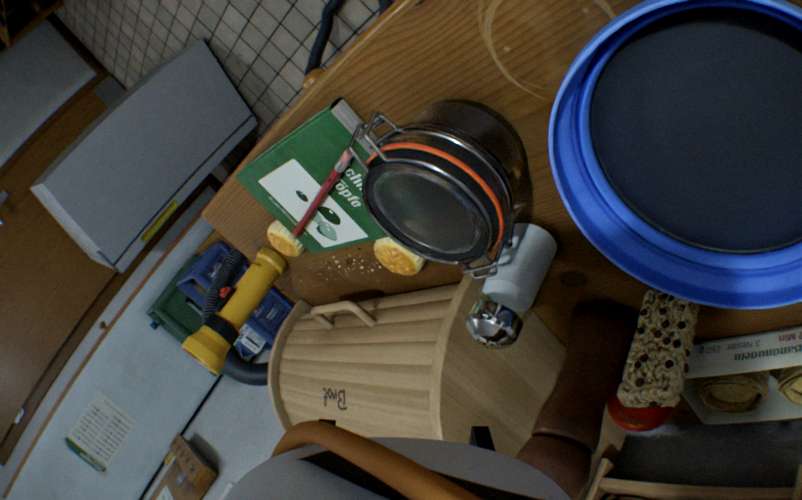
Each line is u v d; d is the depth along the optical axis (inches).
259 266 21.85
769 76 5.92
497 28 8.44
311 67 46.09
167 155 62.66
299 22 54.51
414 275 17.56
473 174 8.65
